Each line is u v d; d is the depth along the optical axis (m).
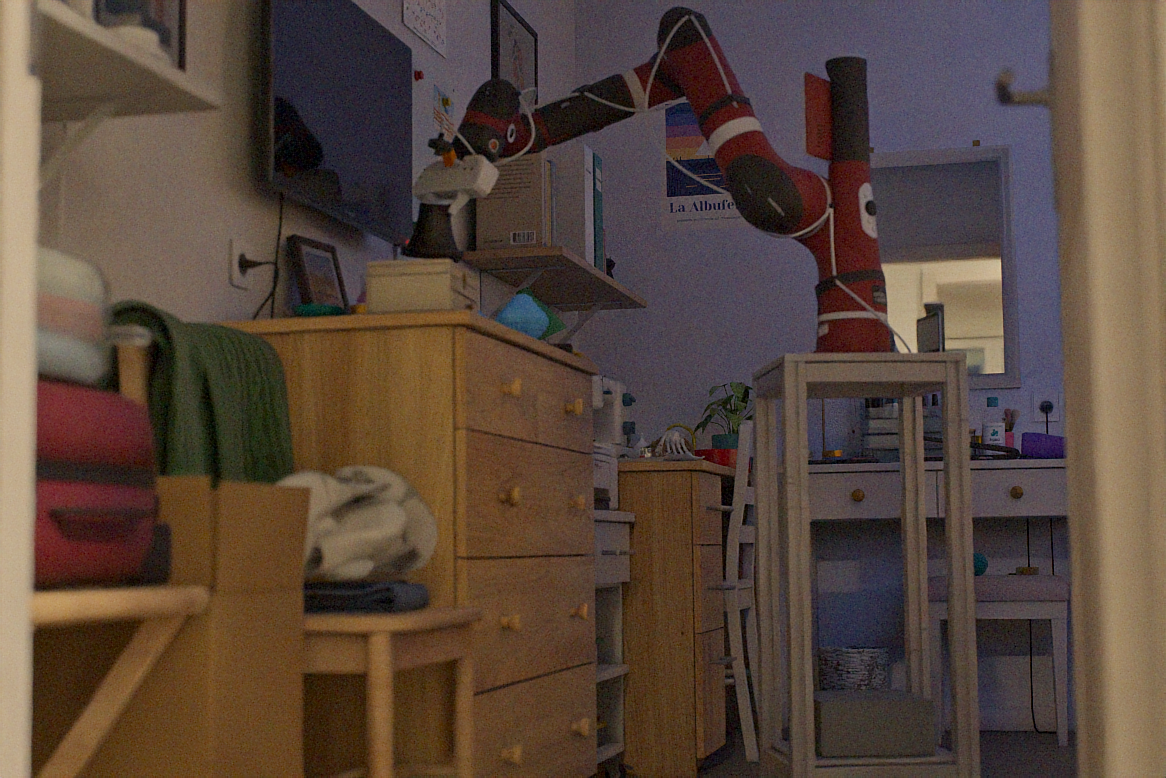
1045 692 5.048
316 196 3.204
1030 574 4.835
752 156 3.320
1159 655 1.176
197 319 2.920
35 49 1.406
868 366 3.239
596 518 3.743
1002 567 5.106
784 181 3.310
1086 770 1.802
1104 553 1.190
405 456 2.832
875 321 3.372
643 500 4.149
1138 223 1.202
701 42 3.432
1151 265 1.127
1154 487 1.128
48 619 1.682
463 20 4.418
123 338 1.984
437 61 4.204
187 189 2.900
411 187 3.715
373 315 2.854
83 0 2.250
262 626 2.175
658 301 5.421
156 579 1.951
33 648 2.093
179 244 2.865
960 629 3.204
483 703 2.857
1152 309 1.124
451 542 2.801
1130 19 1.215
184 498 2.058
